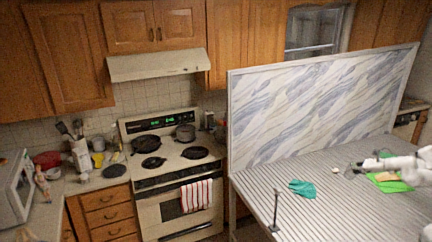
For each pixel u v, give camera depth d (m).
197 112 2.856
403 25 3.063
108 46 2.092
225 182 2.641
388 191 2.155
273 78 2.176
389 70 2.588
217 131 2.864
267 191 2.191
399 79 2.682
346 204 2.052
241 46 2.479
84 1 1.949
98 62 2.111
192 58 2.288
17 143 2.440
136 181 2.253
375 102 2.696
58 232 1.781
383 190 2.166
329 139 2.680
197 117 2.874
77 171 2.331
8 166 1.910
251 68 2.040
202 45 2.367
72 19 1.951
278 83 2.212
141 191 2.295
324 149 2.696
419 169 1.636
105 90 2.175
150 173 2.273
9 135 2.394
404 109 3.189
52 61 2.011
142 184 2.251
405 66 2.638
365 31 3.088
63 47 1.995
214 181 2.537
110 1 2.003
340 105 2.550
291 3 2.507
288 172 2.395
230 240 2.701
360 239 1.786
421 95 3.359
